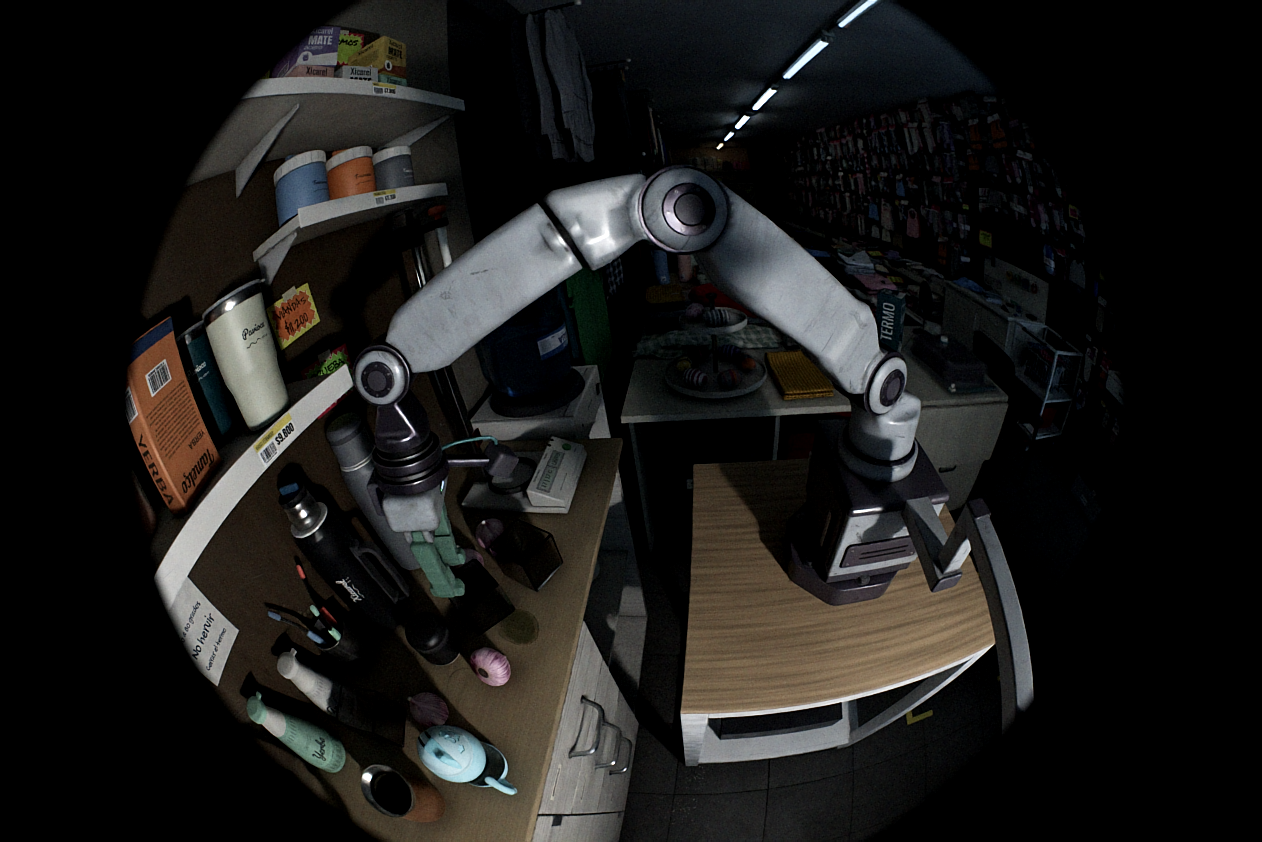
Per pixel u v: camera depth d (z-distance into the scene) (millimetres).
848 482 445
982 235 2071
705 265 297
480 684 449
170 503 149
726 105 3916
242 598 299
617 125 1938
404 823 197
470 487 867
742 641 491
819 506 539
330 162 411
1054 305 1396
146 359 115
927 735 637
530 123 1028
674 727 1008
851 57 1572
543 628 540
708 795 740
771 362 1479
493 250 236
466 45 800
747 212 259
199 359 228
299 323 487
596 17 1332
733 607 547
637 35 1671
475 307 250
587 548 680
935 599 440
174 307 207
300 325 490
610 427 2695
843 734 726
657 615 1449
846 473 460
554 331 974
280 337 445
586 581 616
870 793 537
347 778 237
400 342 245
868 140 3649
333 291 564
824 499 514
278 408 299
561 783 364
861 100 2697
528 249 241
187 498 166
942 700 734
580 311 1347
